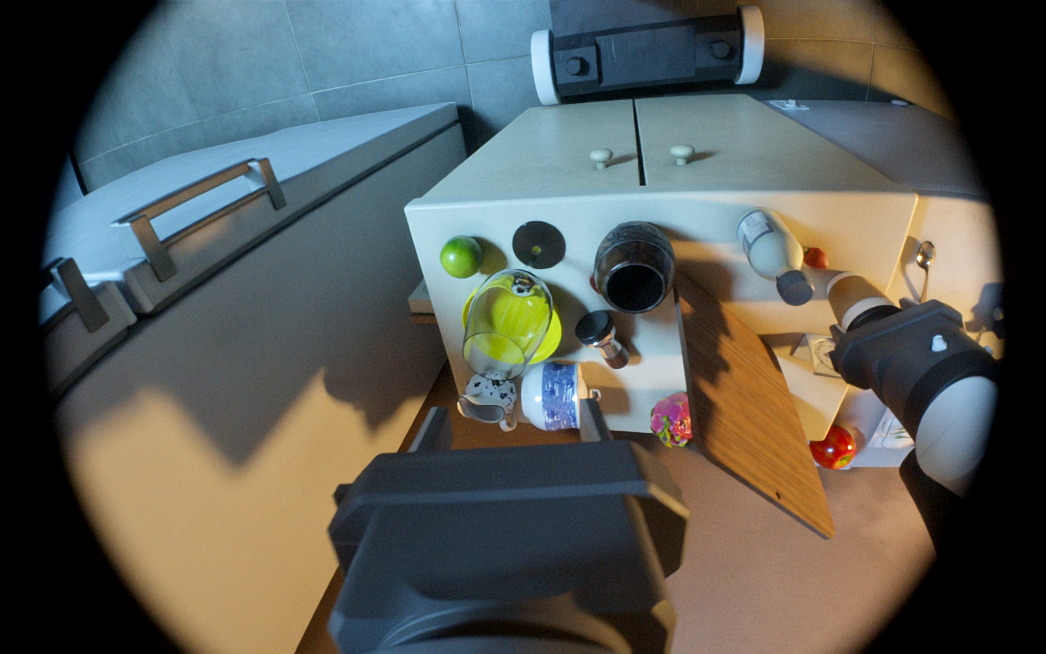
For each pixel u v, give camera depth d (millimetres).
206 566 491
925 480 237
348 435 809
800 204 441
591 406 198
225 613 508
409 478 133
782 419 424
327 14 1243
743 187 459
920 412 248
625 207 488
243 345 571
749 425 367
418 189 1071
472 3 1158
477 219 537
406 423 1032
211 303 519
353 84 1369
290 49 1330
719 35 917
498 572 100
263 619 575
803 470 380
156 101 1535
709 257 502
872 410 674
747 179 495
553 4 988
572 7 984
